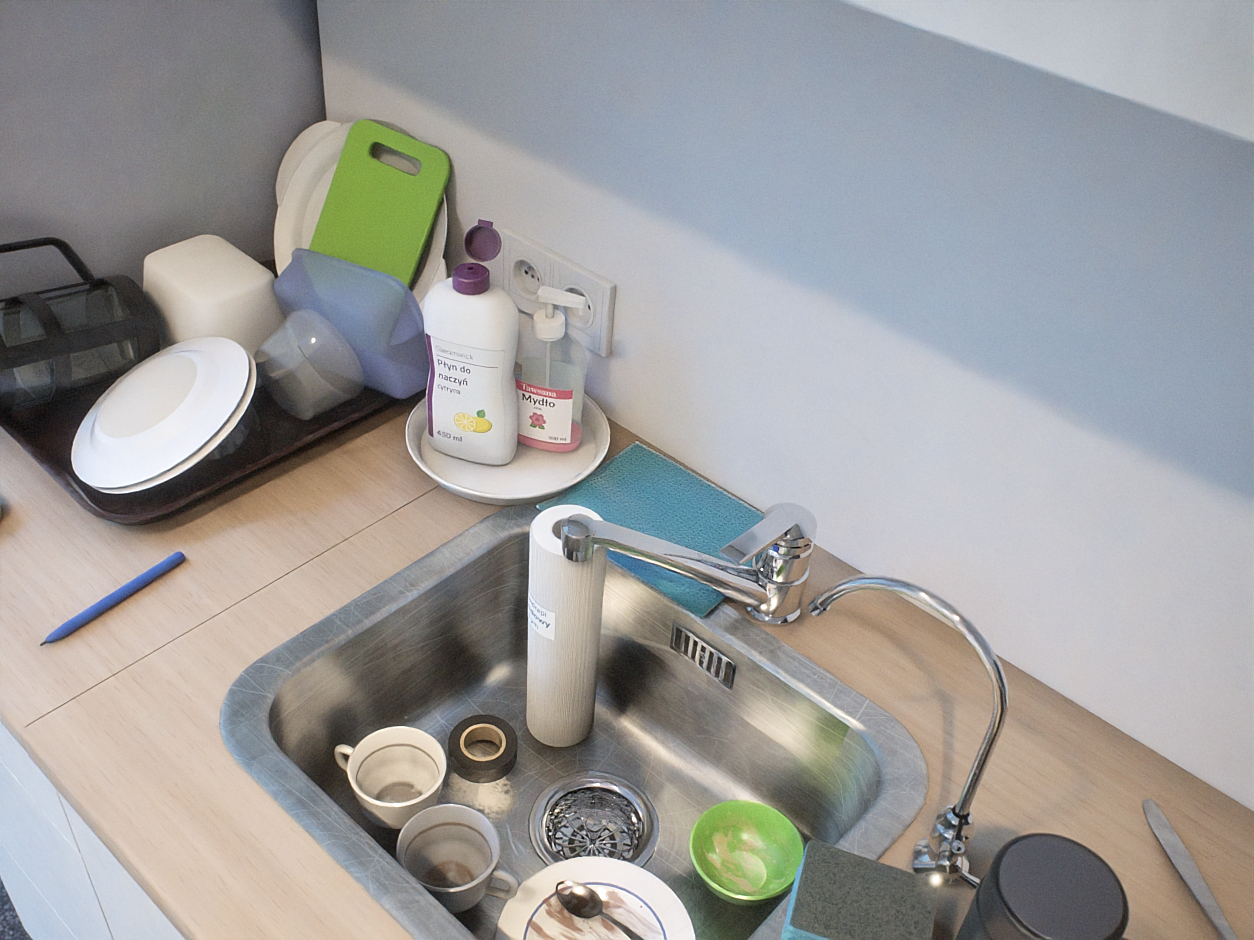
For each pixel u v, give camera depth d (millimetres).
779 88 952
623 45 1041
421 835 1006
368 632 1037
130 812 877
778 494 1155
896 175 915
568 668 1060
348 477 1176
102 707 947
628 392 1239
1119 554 927
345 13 1282
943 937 844
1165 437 858
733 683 1062
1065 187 828
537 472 1196
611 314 1197
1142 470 882
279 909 828
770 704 1041
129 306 1200
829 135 940
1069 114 804
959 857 845
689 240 1089
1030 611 1010
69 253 1196
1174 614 916
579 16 1061
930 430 999
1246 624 879
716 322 1111
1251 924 865
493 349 1108
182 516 1119
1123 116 780
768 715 1048
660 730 1144
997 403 943
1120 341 850
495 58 1156
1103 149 799
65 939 1373
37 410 1217
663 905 1000
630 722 1156
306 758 1038
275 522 1121
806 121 948
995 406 945
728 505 1175
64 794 910
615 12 1031
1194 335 812
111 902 1042
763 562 1028
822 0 892
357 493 1159
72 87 1161
